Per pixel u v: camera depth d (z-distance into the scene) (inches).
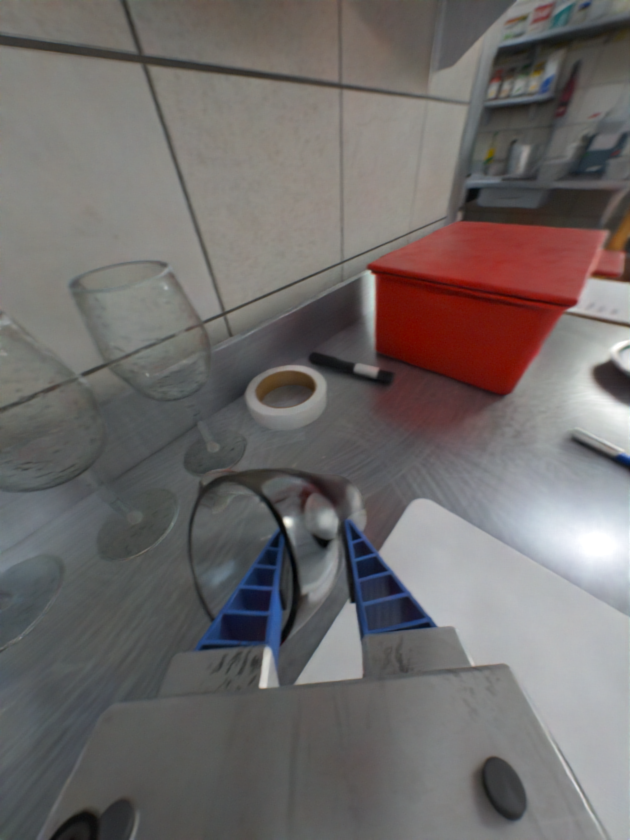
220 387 13.76
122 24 7.65
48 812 5.62
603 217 77.77
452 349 14.04
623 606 7.56
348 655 7.03
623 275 53.10
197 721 2.12
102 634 7.73
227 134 10.62
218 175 10.96
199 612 7.98
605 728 5.94
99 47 7.53
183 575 8.72
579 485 10.23
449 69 19.18
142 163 9.12
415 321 14.42
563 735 5.91
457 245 15.59
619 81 79.08
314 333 17.72
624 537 8.84
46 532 10.01
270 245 14.04
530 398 13.79
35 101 7.08
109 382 11.01
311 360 16.68
